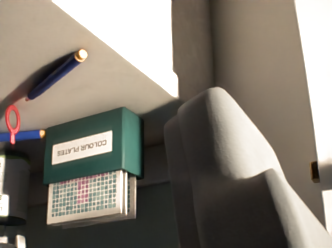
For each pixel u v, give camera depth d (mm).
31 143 808
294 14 800
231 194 60
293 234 51
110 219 690
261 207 56
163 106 699
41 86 617
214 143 70
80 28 530
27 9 497
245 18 843
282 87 767
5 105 685
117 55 579
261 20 826
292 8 805
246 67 810
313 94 525
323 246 56
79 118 728
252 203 57
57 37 543
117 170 672
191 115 78
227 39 846
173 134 79
